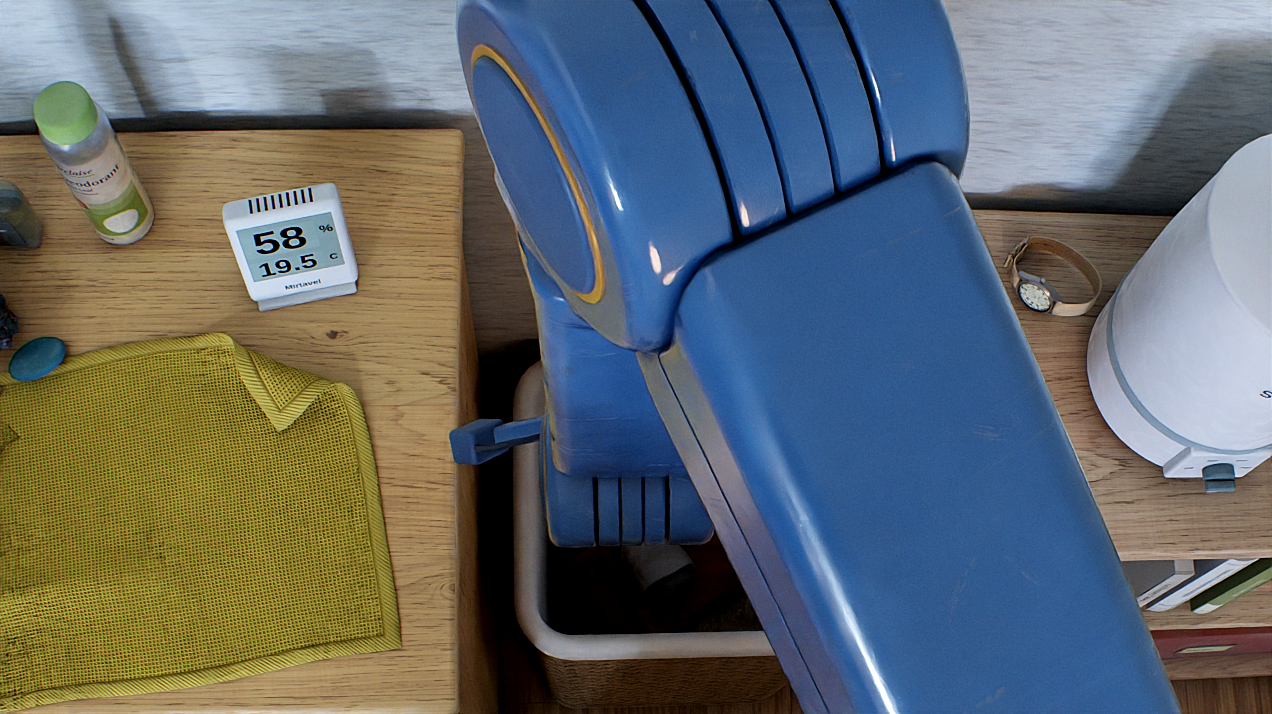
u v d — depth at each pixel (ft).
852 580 1.105
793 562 1.117
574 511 2.036
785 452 1.083
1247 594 5.382
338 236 3.307
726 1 1.014
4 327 3.280
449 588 3.347
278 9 3.198
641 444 1.815
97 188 3.163
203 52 3.328
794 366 1.076
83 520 3.253
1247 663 6.552
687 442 1.217
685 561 5.598
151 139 3.516
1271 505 4.144
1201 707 6.738
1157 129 3.962
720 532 1.267
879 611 1.112
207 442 3.344
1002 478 1.136
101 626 3.200
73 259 3.408
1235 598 5.144
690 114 1.005
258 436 3.366
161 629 3.220
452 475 3.417
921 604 1.121
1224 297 3.328
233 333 3.422
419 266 3.534
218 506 3.310
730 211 1.058
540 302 1.494
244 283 3.458
